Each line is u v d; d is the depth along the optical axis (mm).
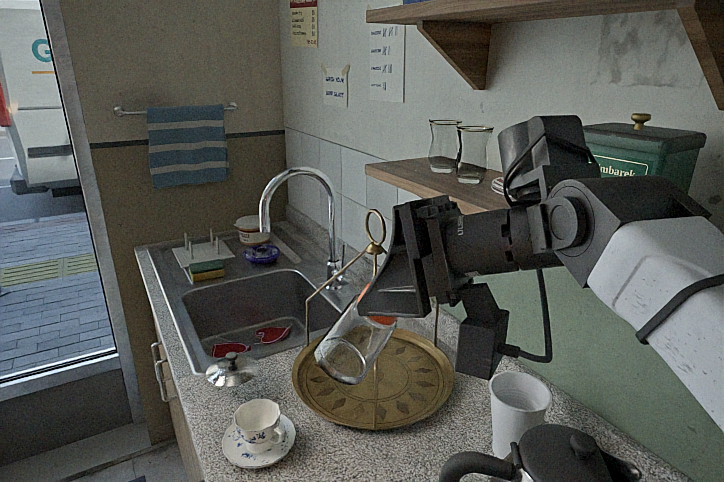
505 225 385
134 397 1955
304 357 992
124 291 1641
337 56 1298
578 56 677
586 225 296
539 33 726
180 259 1479
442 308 1077
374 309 442
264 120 1700
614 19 623
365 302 446
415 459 753
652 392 669
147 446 1887
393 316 423
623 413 716
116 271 1606
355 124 1277
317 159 1519
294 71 1573
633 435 708
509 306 888
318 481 713
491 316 409
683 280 242
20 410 1761
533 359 398
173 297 1251
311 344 1027
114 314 1805
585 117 684
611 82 642
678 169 497
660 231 265
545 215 325
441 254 398
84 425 1905
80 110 1539
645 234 262
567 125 361
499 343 415
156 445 1894
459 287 419
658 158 476
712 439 609
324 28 1335
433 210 397
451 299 411
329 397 886
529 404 767
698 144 498
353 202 1352
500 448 746
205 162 1570
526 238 372
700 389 237
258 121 1690
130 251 1608
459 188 732
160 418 1871
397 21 768
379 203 1225
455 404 874
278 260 1499
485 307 411
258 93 1658
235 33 1557
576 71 684
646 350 666
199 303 1314
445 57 786
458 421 833
